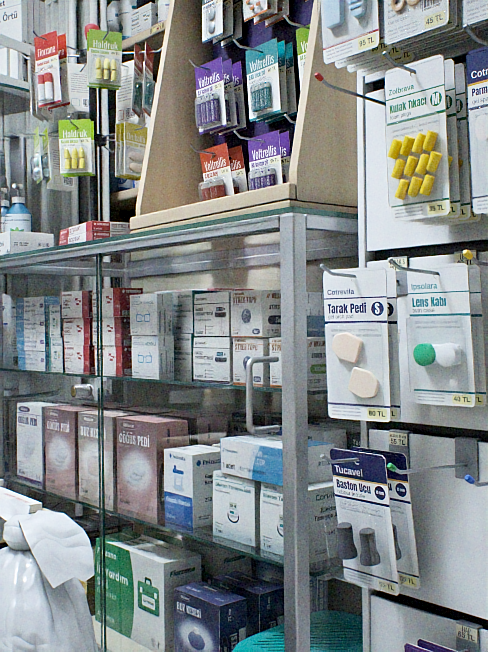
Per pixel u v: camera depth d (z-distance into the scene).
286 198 1.144
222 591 1.451
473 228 0.998
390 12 0.975
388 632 1.107
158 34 2.310
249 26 1.489
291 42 1.378
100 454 1.612
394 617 1.099
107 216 2.405
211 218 1.285
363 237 1.126
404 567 1.056
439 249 1.056
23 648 0.819
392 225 1.092
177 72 1.531
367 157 1.123
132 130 1.792
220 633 1.378
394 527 1.038
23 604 0.843
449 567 1.031
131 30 2.439
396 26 0.968
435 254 1.061
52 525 0.867
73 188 1.970
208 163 1.504
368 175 1.122
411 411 1.072
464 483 1.013
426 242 1.051
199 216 1.314
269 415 1.617
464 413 1.011
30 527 0.859
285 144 1.381
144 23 2.392
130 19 2.495
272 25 1.438
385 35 0.982
